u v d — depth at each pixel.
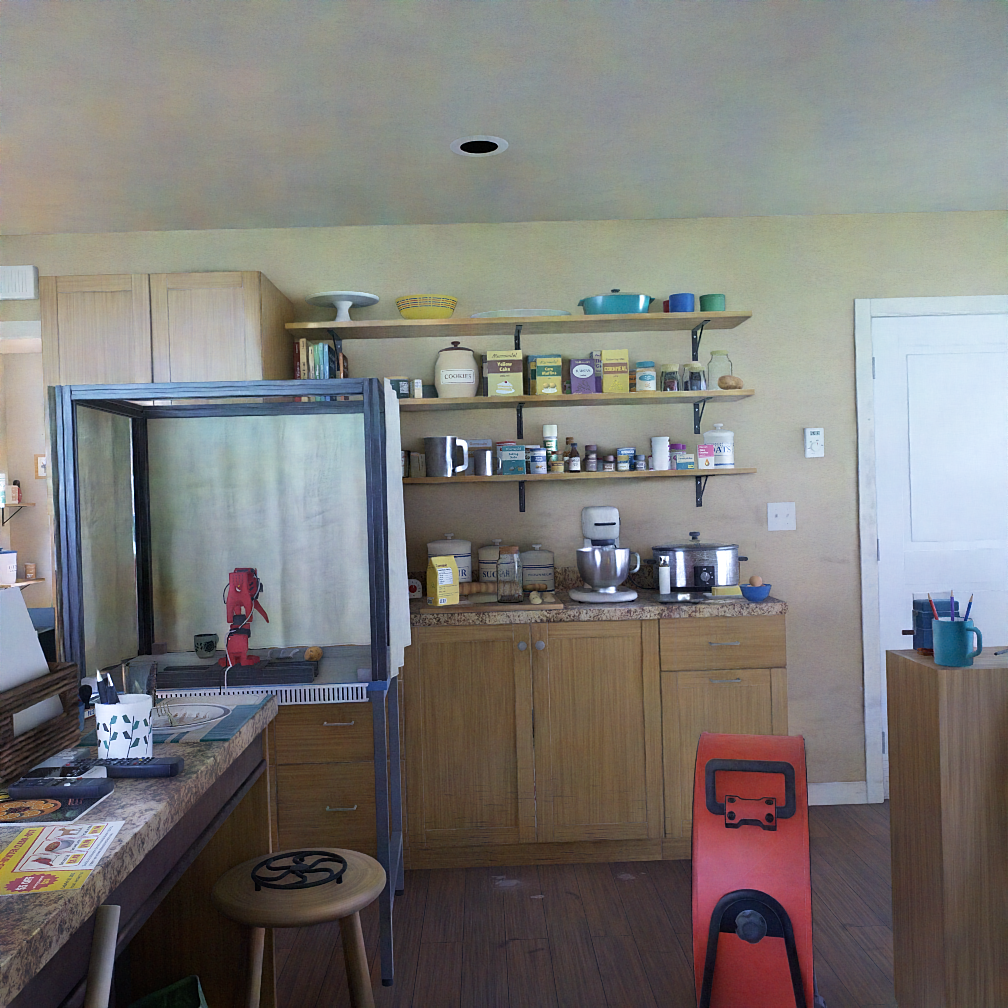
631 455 3.987
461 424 4.062
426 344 4.056
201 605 3.330
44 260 4.023
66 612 2.627
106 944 1.097
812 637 4.098
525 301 4.061
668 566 3.717
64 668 1.657
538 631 3.456
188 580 3.314
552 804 3.464
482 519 4.068
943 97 2.871
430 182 3.510
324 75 2.595
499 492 4.068
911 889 2.310
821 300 4.084
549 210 3.904
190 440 3.316
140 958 2.074
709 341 4.077
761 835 2.029
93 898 1.100
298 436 3.327
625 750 3.473
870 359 4.076
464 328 3.864
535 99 2.796
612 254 4.066
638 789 3.475
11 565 6.676
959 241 4.092
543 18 2.318
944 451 4.107
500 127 3.002
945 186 3.744
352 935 1.792
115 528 3.100
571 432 4.071
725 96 2.815
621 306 3.827
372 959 2.849
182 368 3.430
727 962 1.998
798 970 1.931
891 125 3.084
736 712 3.479
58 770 1.457
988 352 4.107
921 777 2.239
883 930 2.936
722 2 2.267
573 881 3.374
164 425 3.297
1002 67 2.673
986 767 2.150
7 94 2.654
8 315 4.023
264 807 2.076
